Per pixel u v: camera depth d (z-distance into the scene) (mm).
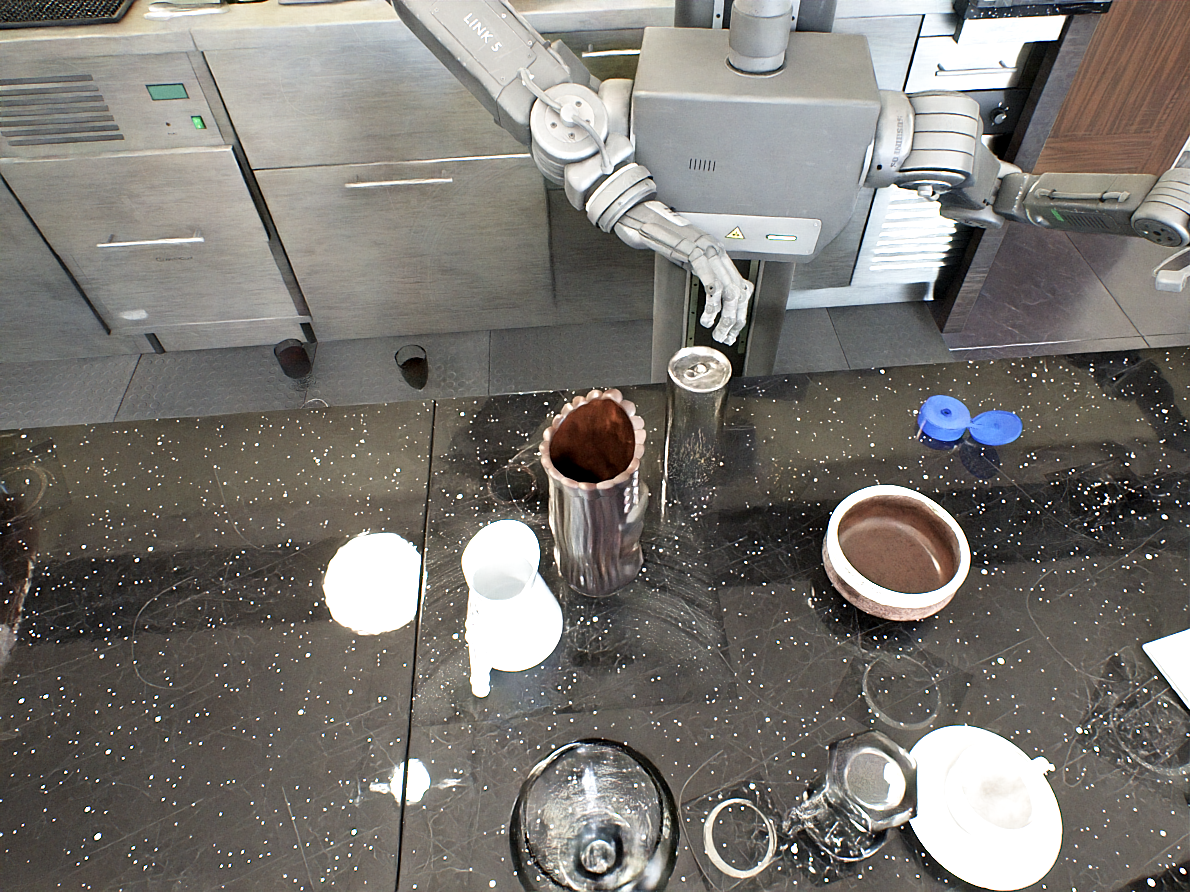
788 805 611
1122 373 900
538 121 659
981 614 712
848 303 2350
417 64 1634
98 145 1714
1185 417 856
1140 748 635
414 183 1795
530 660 660
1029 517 777
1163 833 595
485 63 667
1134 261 2472
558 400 884
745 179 915
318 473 823
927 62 1723
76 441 856
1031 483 803
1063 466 816
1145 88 2457
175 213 1834
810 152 880
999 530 768
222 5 1586
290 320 2136
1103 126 2549
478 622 585
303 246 1952
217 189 1796
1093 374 899
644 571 744
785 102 840
